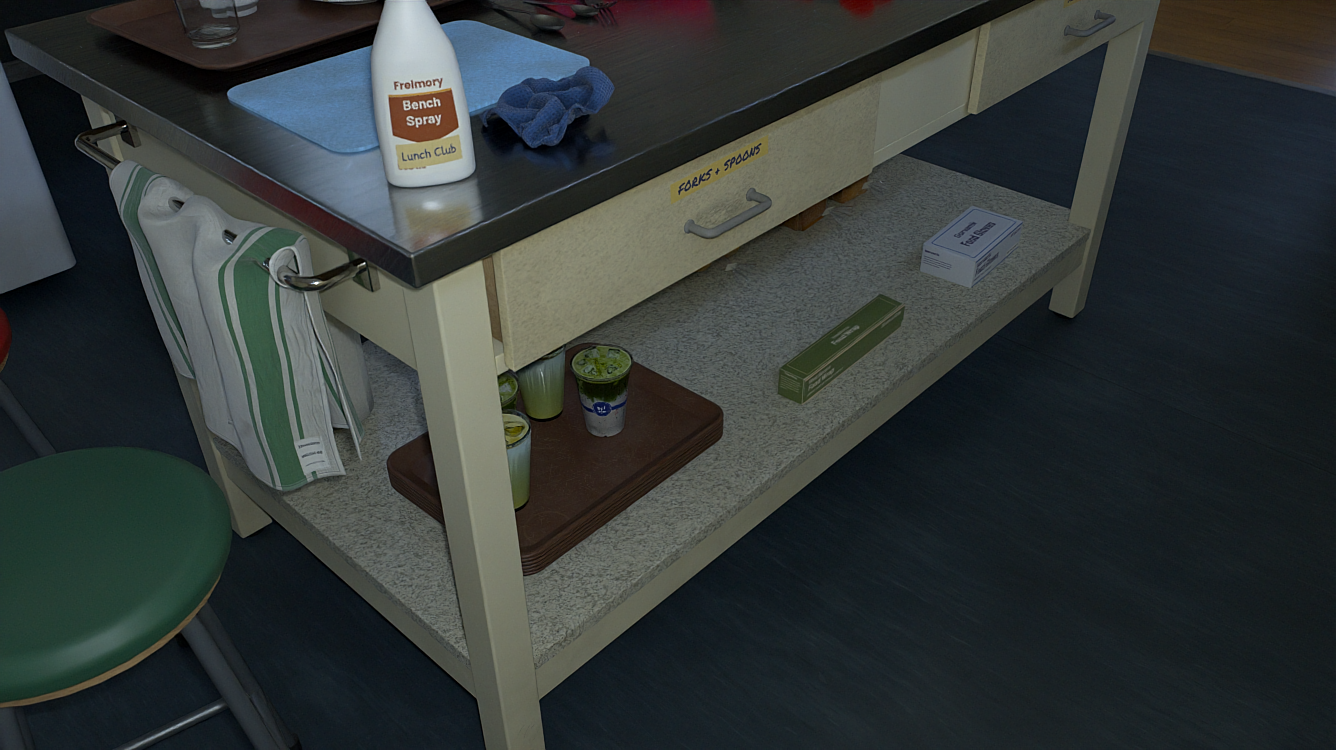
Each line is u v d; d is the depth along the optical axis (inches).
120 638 37.30
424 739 62.33
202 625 42.06
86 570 39.04
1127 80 84.15
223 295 44.57
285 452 49.11
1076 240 90.06
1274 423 85.08
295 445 49.47
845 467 81.37
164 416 87.44
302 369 47.76
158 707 64.35
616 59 51.32
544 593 58.69
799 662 66.53
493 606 50.54
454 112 39.15
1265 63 149.87
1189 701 63.86
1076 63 150.70
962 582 71.76
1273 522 76.05
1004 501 78.12
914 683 65.15
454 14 57.19
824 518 76.89
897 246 89.54
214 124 45.45
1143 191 118.28
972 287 84.10
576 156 42.42
